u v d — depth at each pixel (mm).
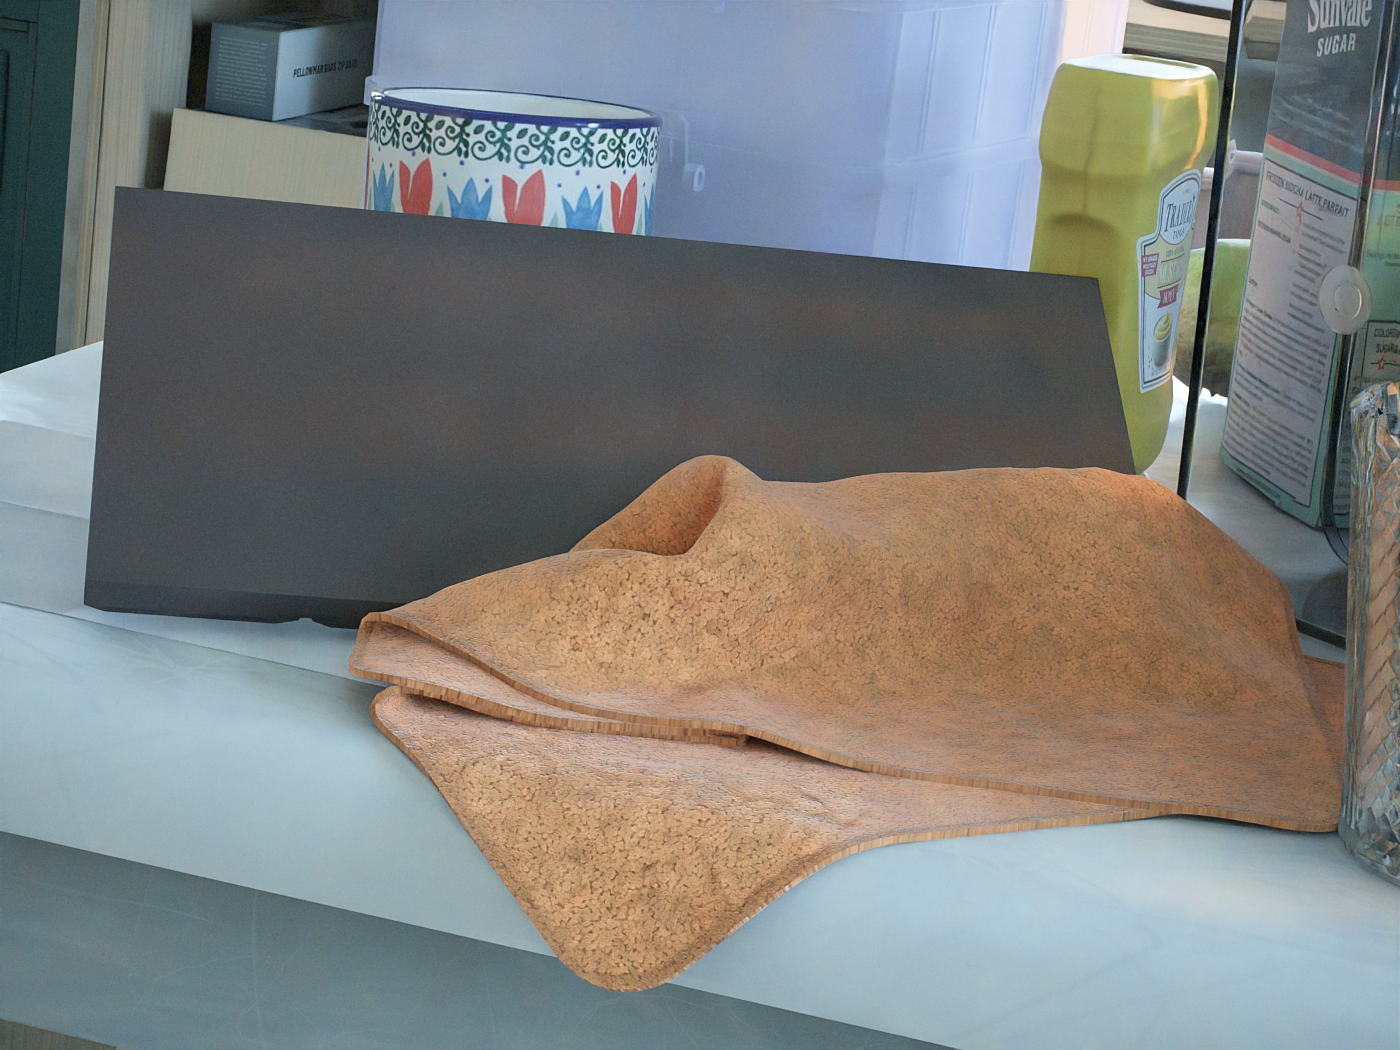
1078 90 971
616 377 905
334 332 897
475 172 941
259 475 859
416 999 811
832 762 790
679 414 901
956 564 859
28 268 3615
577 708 791
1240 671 877
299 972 818
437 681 784
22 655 804
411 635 819
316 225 922
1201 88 989
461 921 761
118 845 784
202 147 2786
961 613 859
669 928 736
